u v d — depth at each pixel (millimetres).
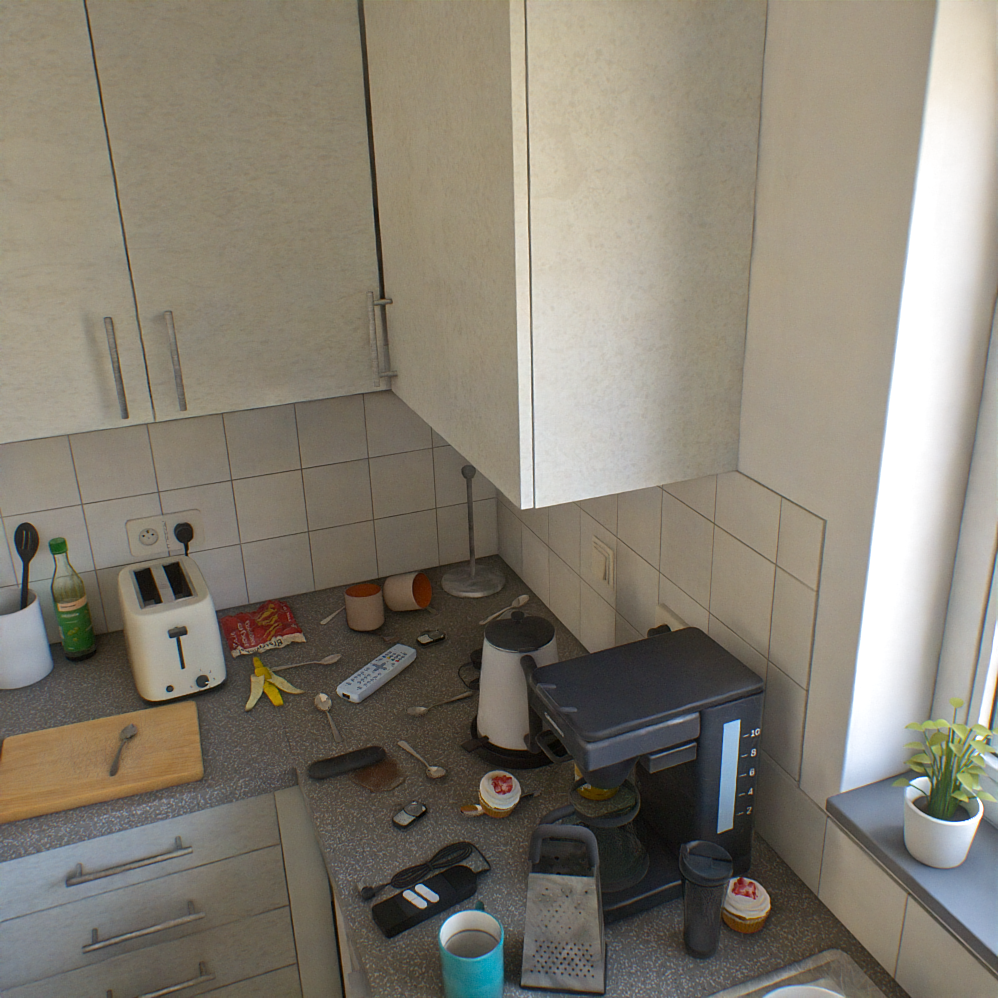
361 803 1619
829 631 1286
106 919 1728
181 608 1854
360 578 2332
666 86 1183
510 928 1371
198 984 1847
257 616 2199
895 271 1074
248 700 1902
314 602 2252
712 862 1281
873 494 1164
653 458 1360
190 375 1710
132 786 1650
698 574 1560
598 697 1305
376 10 1539
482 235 1279
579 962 1253
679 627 1619
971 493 1197
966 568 1224
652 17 1148
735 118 1230
